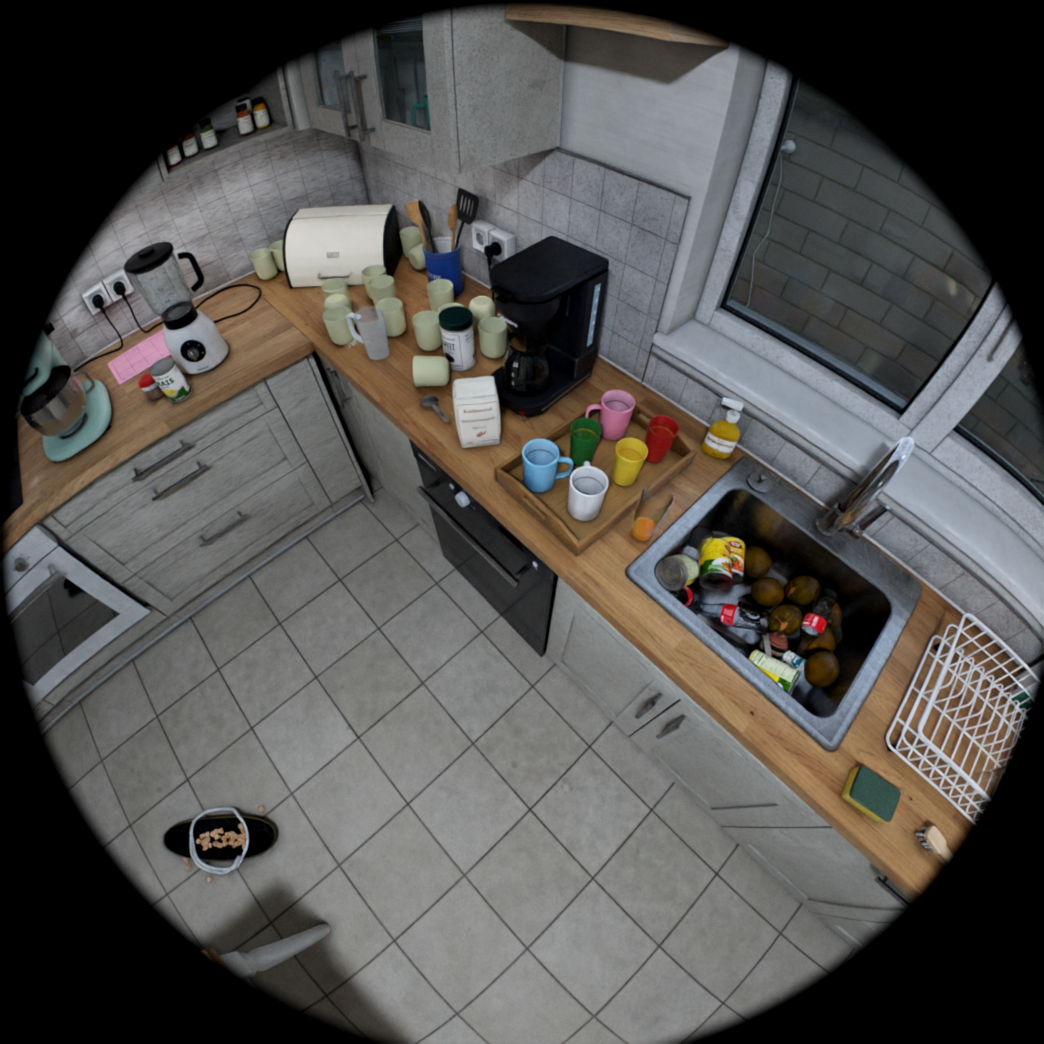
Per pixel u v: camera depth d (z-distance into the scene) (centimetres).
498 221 134.9
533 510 105.1
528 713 170.1
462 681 175.8
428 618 189.0
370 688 173.3
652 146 89.0
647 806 154.0
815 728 82.5
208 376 132.2
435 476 134.8
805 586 108.0
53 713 154.4
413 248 158.5
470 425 110.8
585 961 128.6
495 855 145.0
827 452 100.9
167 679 171.0
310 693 171.4
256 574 197.4
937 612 95.7
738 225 98.1
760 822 111.1
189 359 126.8
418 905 136.1
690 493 111.8
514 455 111.0
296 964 123.4
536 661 180.5
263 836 141.9
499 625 188.1
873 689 86.6
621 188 99.8
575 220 114.8
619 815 152.3
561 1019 118.8
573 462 114.4
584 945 131.1
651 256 105.7
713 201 91.6
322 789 153.6
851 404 103.5
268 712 166.8
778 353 110.2
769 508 110.7
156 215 127.4
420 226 137.2
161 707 164.9
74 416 109.7
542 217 121.9
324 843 144.6
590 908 137.0
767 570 114.3
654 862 144.4
